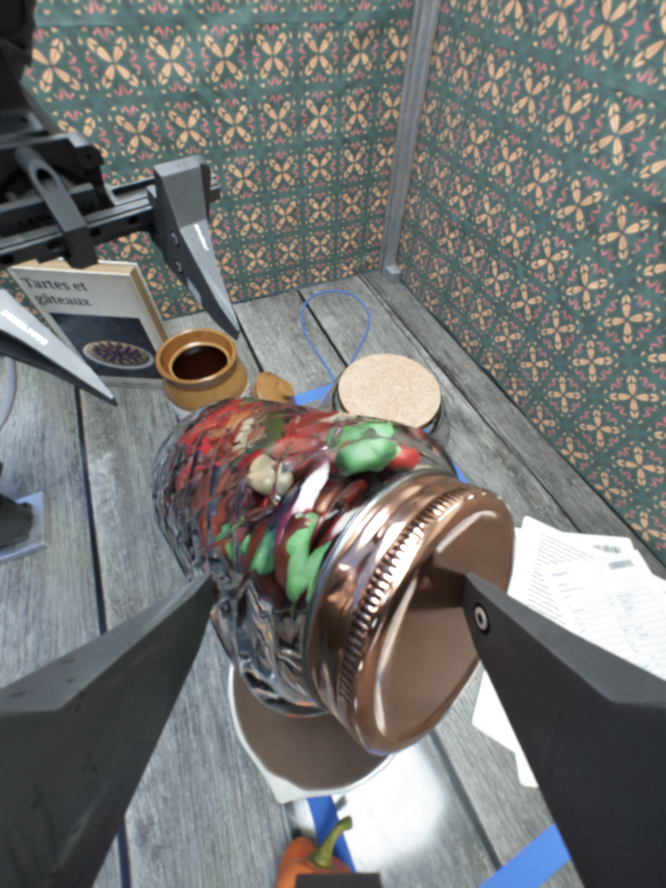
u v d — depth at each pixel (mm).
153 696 85
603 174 428
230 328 196
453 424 637
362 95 608
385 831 358
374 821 361
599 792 65
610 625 467
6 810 53
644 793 57
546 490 573
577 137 437
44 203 164
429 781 379
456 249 676
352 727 93
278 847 349
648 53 361
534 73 461
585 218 462
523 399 649
